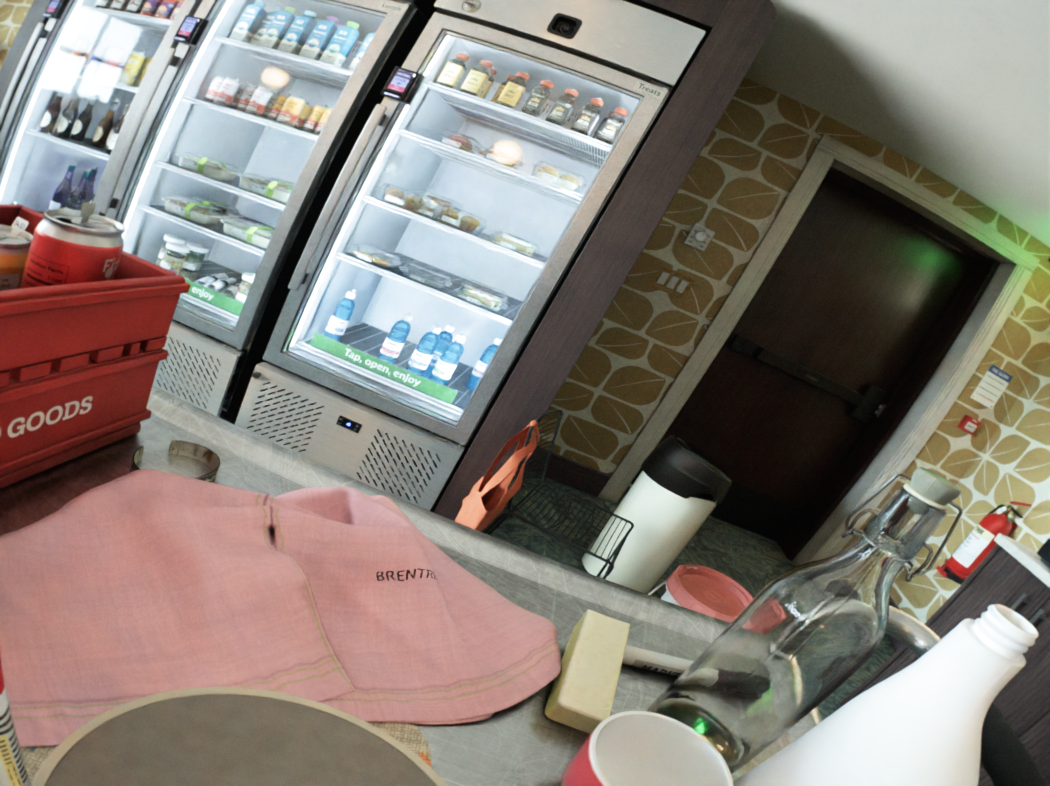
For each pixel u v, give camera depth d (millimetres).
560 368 1853
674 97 1579
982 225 2343
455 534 450
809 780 197
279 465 445
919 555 2725
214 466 402
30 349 260
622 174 1729
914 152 2217
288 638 273
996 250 2375
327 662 274
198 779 112
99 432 349
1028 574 1428
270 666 257
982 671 183
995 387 2568
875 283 2824
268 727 138
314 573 322
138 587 256
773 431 3111
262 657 258
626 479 2900
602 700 306
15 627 204
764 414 3090
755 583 2649
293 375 2004
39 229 286
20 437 279
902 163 2334
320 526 333
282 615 276
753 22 1479
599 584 456
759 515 3258
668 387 2761
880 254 2778
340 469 2035
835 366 2973
